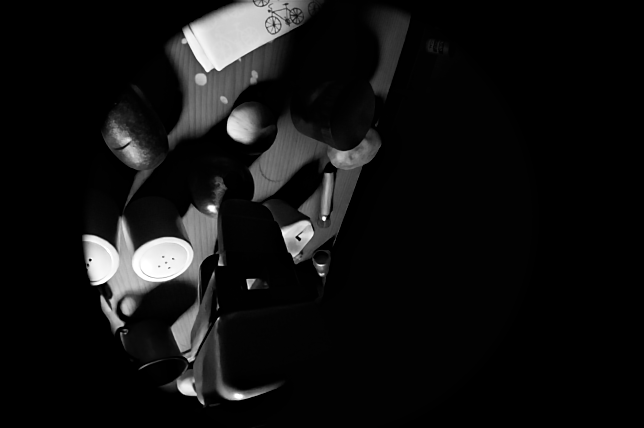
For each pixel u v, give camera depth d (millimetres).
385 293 2003
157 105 163
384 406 2657
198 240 268
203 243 276
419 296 2266
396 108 1896
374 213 2397
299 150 310
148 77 145
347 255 2499
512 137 1390
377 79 344
